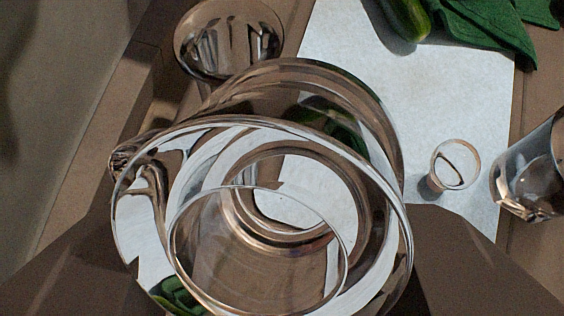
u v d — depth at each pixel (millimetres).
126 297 80
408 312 92
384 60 448
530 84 465
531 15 494
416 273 88
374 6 469
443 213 107
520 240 404
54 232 802
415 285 88
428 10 434
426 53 456
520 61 474
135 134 971
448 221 104
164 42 967
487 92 449
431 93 441
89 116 886
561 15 500
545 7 503
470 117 437
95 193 839
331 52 444
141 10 981
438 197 405
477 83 452
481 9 460
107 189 897
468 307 79
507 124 439
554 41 492
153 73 963
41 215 809
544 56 481
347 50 447
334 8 463
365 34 456
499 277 86
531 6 499
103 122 885
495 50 469
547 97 462
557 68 478
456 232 100
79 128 875
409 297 92
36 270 84
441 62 455
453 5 462
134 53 943
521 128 444
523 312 77
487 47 466
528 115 451
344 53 445
